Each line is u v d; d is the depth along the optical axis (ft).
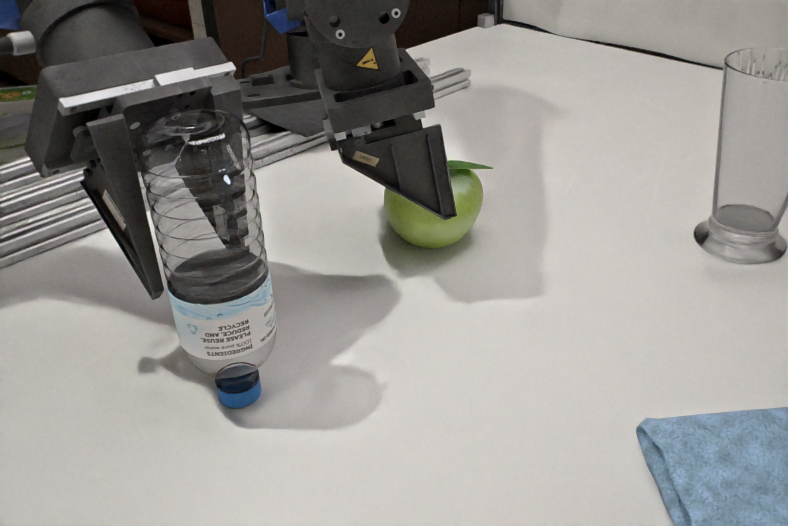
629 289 1.777
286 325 1.696
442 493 1.280
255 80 2.719
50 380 1.559
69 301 1.803
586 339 1.622
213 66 1.341
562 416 1.427
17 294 1.835
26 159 2.365
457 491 1.282
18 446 1.402
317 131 2.462
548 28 3.644
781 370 1.519
